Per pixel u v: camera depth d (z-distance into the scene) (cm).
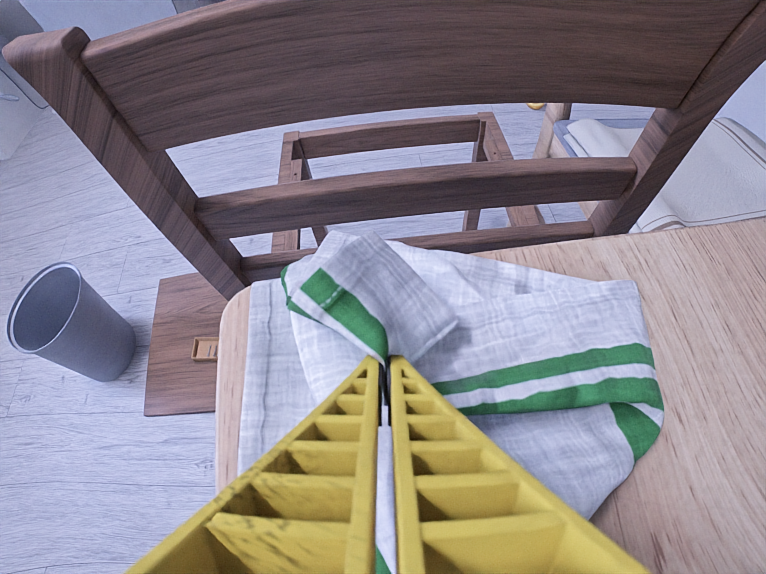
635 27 16.2
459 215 115.9
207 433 87.9
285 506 5.9
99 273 115.6
